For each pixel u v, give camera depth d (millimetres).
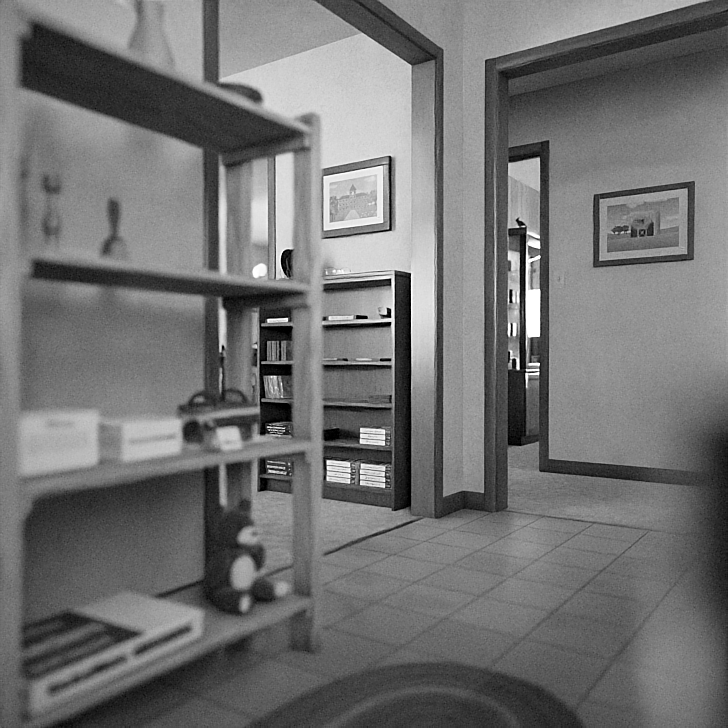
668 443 4046
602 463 4257
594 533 2891
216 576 1603
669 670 191
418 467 3199
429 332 3161
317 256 1713
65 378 1669
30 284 1597
